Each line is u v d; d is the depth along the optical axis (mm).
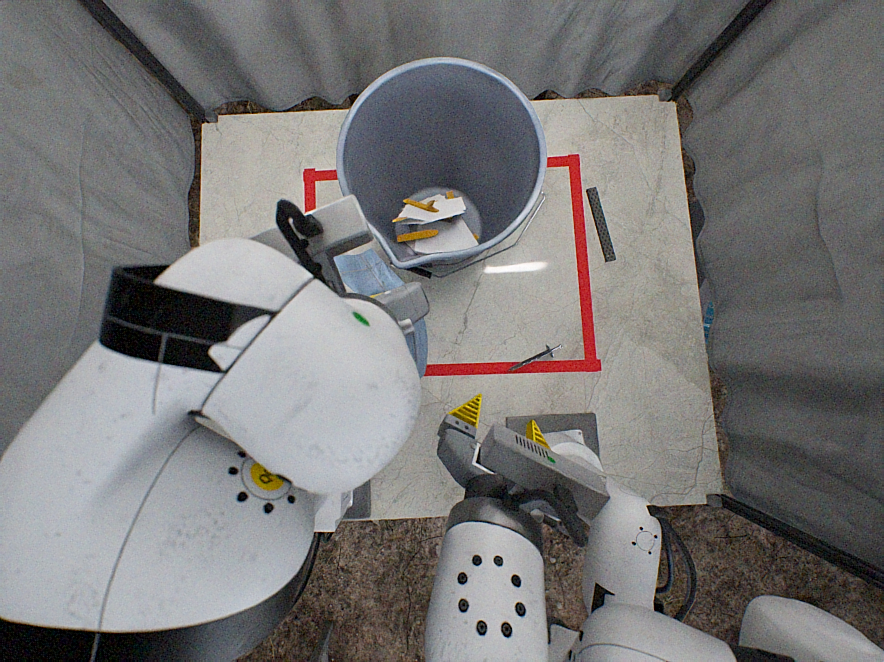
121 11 543
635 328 705
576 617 1329
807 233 510
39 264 437
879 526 449
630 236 723
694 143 716
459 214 664
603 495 217
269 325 114
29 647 108
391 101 498
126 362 102
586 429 668
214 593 122
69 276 473
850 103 459
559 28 601
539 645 178
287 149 745
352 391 117
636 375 696
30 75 441
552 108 752
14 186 421
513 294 713
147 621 114
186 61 650
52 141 471
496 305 710
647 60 683
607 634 177
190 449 139
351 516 654
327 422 114
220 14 545
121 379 102
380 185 613
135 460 117
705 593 1336
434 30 584
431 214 633
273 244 191
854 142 465
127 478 118
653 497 673
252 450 121
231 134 749
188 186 733
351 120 460
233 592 126
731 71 650
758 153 588
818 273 509
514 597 190
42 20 457
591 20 589
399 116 531
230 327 108
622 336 703
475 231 720
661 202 730
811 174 519
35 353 443
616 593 381
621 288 713
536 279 715
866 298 457
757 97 579
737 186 640
